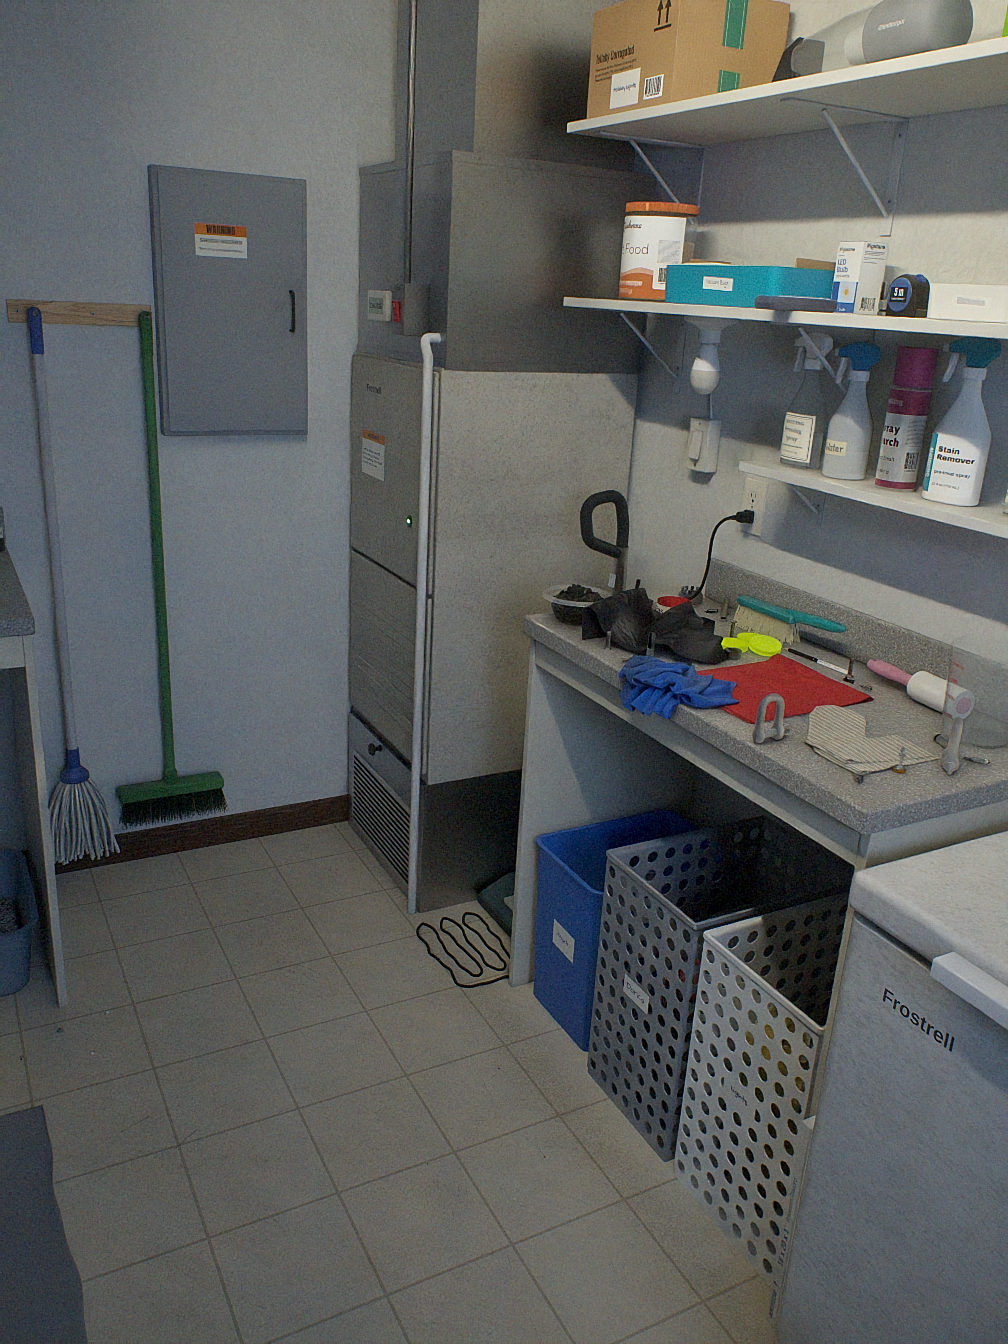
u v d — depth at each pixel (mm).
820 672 1967
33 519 2566
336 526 2931
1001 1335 1256
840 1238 1483
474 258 2289
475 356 2361
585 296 2440
